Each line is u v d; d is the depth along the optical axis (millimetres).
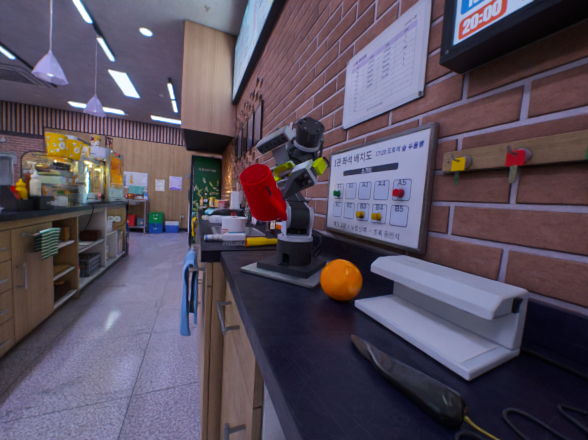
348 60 811
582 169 305
